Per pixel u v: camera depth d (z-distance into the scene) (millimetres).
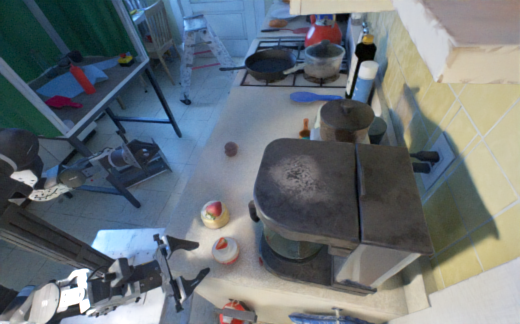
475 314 321
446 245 426
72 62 1792
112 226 1724
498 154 329
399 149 406
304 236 334
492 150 340
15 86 972
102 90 1458
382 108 800
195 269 601
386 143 725
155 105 2744
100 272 866
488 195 340
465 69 106
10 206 581
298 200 357
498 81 107
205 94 2803
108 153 728
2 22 1469
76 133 1256
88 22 1610
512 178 304
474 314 323
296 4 408
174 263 616
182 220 699
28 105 1037
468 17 117
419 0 140
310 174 388
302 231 326
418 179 547
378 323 652
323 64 1077
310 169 395
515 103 311
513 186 302
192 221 693
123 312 934
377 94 859
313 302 590
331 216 335
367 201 345
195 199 744
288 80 1202
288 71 1017
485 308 306
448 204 429
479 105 374
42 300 427
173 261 620
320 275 528
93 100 1387
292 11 417
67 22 1669
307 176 385
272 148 435
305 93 1064
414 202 337
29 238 622
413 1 146
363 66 815
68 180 731
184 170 2026
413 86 617
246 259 606
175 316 1308
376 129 671
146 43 2873
